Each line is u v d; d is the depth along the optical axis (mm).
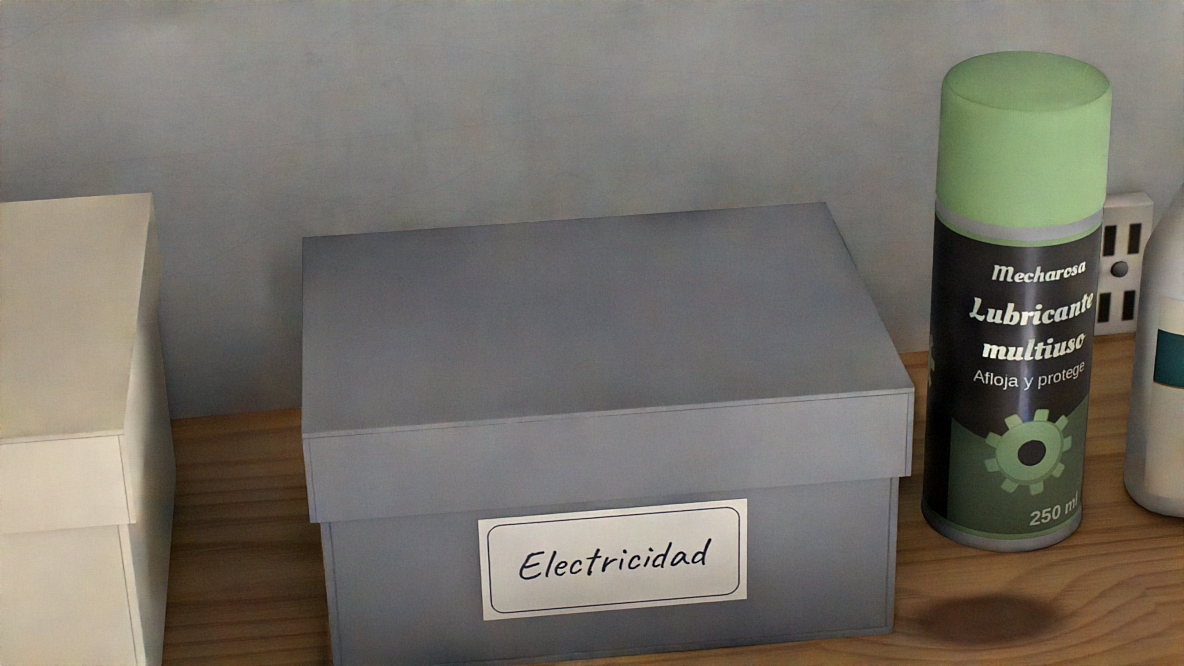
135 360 772
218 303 964
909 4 949
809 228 885
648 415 767
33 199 933
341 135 939
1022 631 820
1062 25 963
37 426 724
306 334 818
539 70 939
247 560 873
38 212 867
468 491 773
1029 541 864
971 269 822
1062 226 810
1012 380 834
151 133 928
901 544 872
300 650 821
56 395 741
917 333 1018
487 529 783
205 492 917
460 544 785
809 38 950
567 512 784
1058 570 854
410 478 768
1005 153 797
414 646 801
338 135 939
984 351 832
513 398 773
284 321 972
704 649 815
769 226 887
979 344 832
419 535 782
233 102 927
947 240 828
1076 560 859
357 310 833
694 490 782
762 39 947
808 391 773
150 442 835
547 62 938
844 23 949
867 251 996
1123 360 994
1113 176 997
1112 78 977
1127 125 988
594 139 956
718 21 941
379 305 837
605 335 812
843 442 780
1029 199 802
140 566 769
